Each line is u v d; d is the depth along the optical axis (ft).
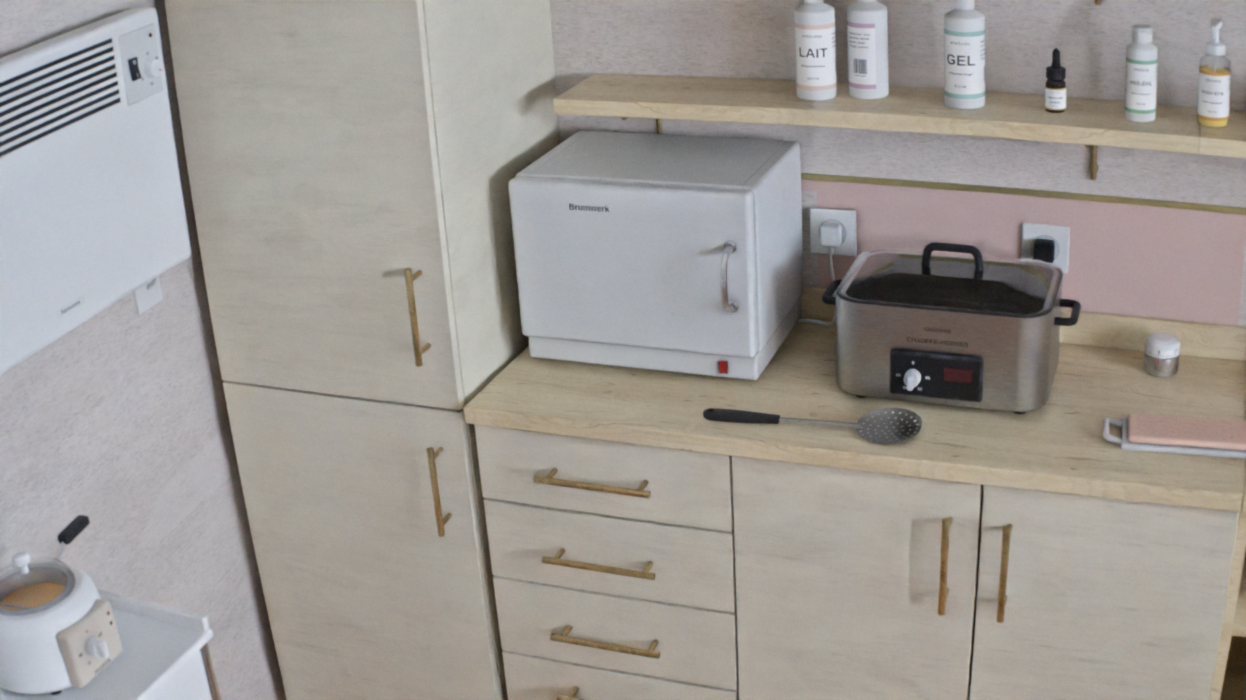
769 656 8.271
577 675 8.826
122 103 7.579
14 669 6.111
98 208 7.496
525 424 8.151
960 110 7.812
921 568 7.703
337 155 7.990
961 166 8.414
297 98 7.939
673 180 8.029
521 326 8.996
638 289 8.203
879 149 8.553
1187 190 7.973
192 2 7.941
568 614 8.662
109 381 8.126
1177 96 7.790
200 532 9.062
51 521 7.737
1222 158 7.826
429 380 8.355
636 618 8.495
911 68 8.293
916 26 8.185
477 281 8.400
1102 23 7.790
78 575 6.425
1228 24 7.525
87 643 6.200
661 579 8.323
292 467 8.992
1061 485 7.158
